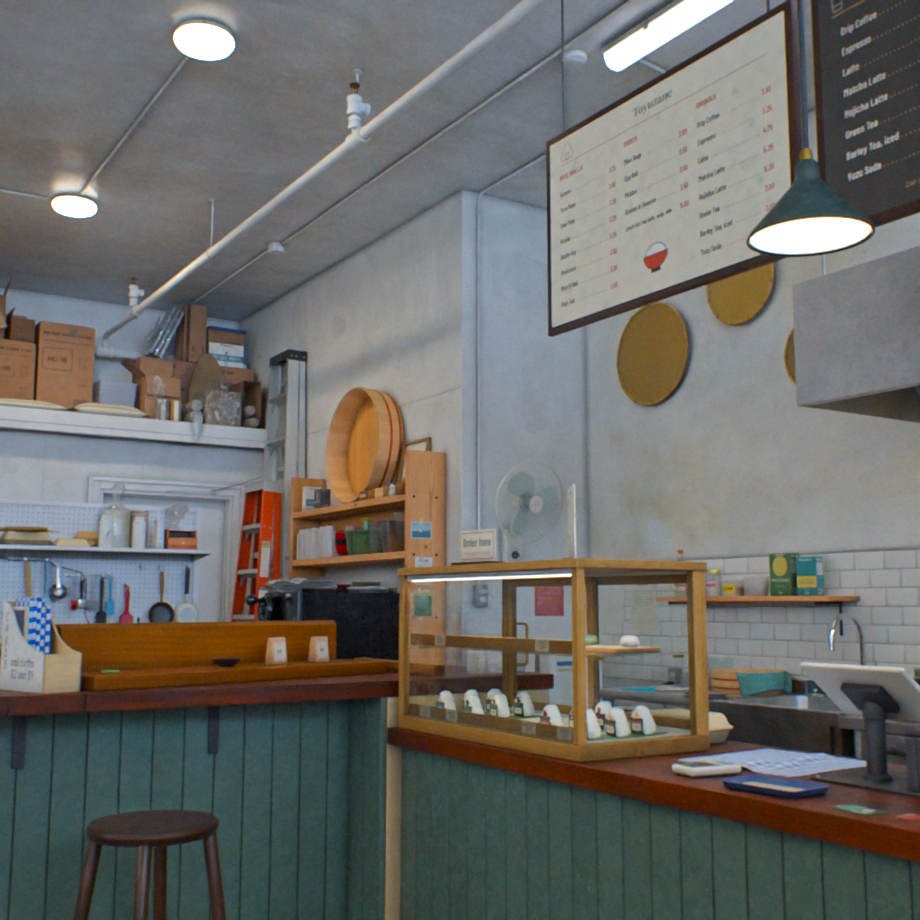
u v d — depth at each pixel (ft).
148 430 24.602
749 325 17.453
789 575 15.846
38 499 23.769
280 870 10.981
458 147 18.010
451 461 19.482
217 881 8.873
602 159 11.235
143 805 10.336
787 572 15.884
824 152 8.812
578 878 8.572
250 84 15.834
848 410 13.388
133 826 8.736
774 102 9.301
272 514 24.134
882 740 7.597
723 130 9.791
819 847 6.677
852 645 15.363
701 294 18.419
